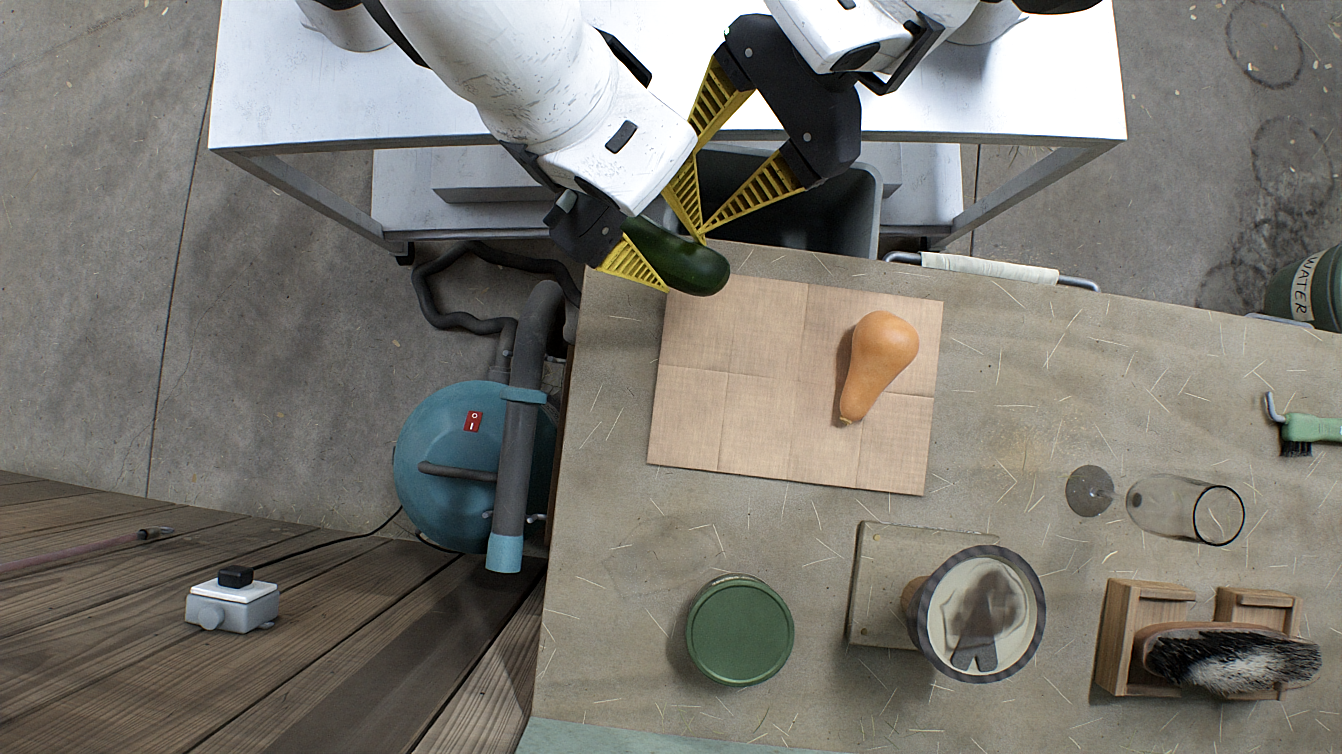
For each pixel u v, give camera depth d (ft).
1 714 1.973
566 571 2.648
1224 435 2.659
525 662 3.317
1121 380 2.668
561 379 5.565
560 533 2.654
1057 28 3.058
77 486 5.448
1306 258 5.274
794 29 1.328
